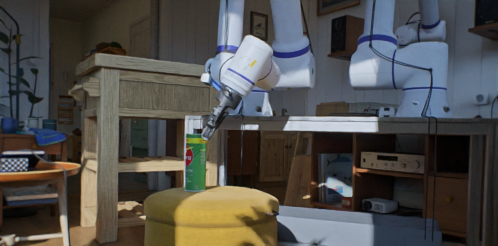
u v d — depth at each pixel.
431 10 1.959
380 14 1.645
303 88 1.718
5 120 2.300
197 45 4.162
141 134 4.463
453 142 2.146
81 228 2.405
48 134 2.394
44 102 3.317
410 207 2.497
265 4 4.678
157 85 2.244
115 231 2.137
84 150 2.416
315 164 2.635
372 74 1.600
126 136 5.893
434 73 1.494
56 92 7.587
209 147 2.425
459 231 1.873
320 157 2.631
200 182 1.260
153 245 1.144
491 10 1.904
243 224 1.103
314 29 3.189
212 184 2.445
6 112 3.166
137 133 4.555
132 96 2.170
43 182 1.326
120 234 2.287
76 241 2.126
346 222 1.575
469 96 2.249
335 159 2.689
